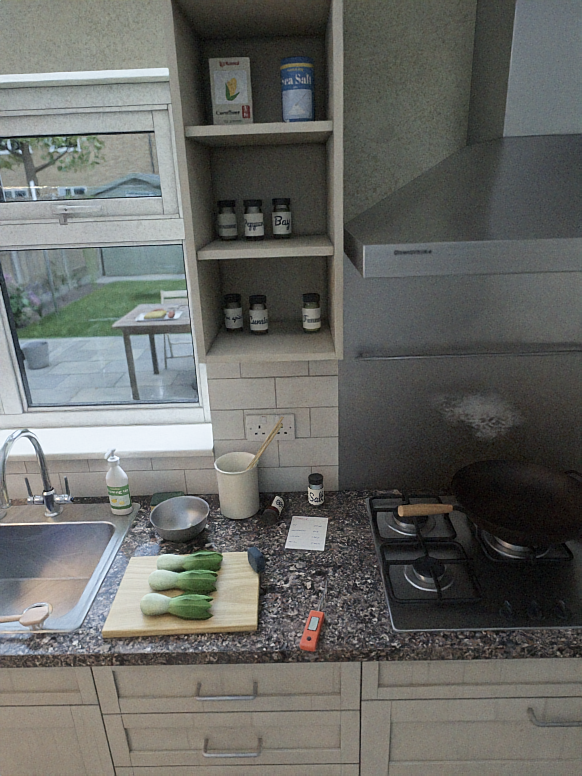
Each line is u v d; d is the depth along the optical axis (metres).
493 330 1.485
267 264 1.421
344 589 1.264
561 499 1.424
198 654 1.111
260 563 1.283
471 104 1.273
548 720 1.222
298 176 1.342
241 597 1.224
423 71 1.269
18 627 1.183
